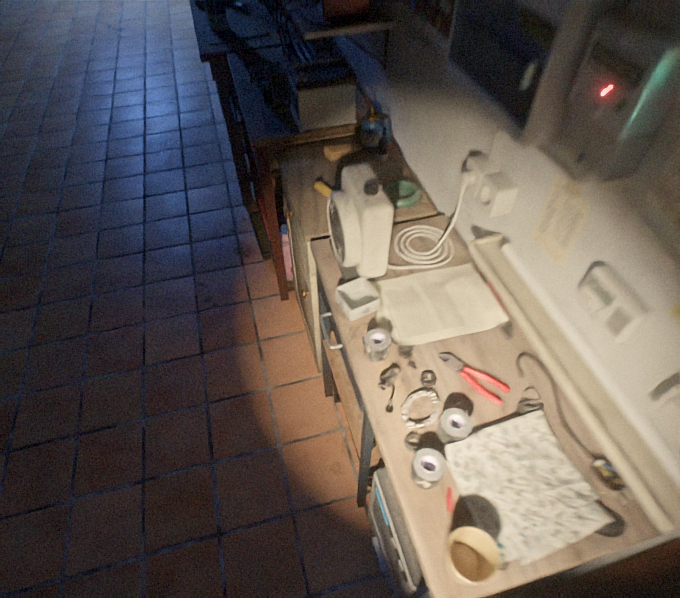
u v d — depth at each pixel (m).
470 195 1.156
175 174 2.954
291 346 2.046
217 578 1.462
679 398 0.637
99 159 3.093
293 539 1.531
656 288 0.674
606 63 0.602
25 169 3.035
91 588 1.452
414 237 1.235
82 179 2.943
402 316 1.054
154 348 2.057
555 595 1.149
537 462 0.823
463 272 1.140
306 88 1.463
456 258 1.179
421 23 1.213
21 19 4.962
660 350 0.691
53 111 3.560
